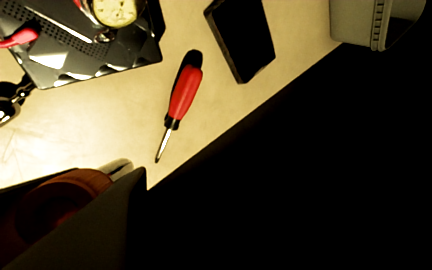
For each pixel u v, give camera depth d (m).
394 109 2.539
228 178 1.792
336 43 0.441
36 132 0.216
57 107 0.216
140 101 0.263
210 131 0.355
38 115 0.210
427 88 2.413
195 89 0.262
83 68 0.177
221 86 0.323
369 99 2.736
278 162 2.165
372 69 2.391
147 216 1.455
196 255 2.110
